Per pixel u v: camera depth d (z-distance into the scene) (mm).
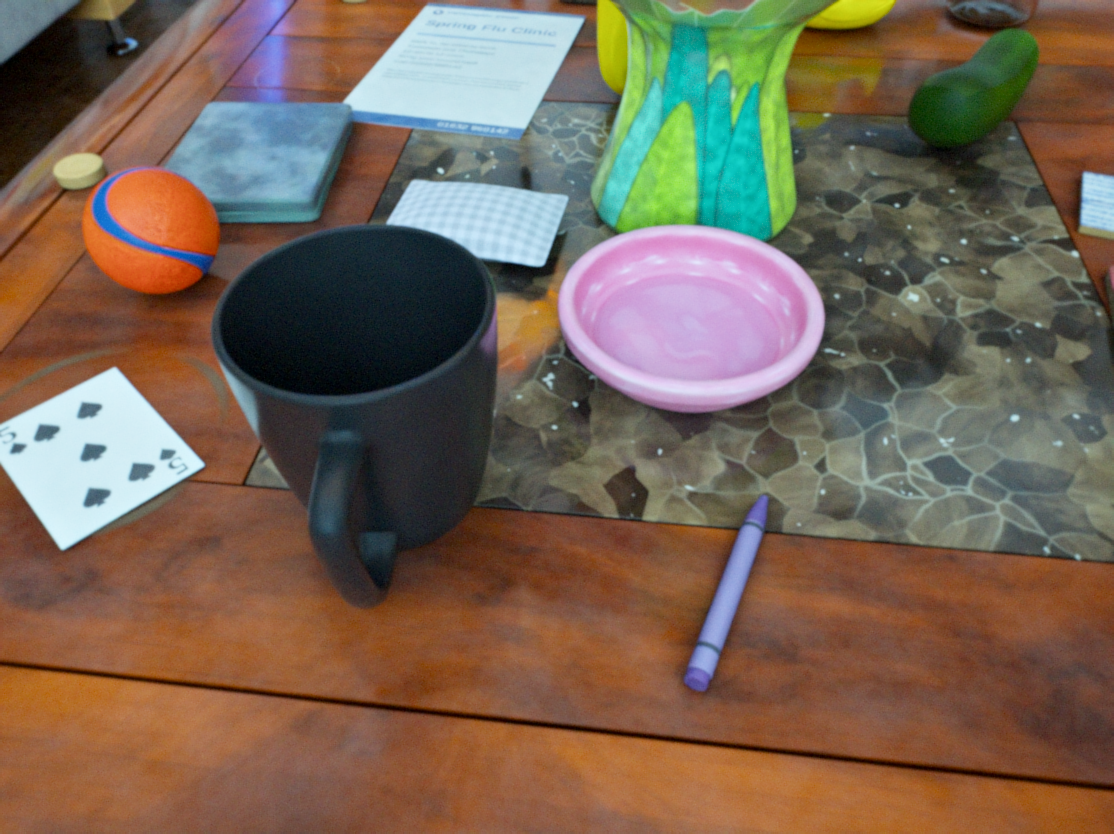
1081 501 362
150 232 423
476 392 301
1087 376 413
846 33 682
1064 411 397
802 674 310
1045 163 545
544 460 382
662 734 296
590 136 578
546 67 647
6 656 320
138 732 299
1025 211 509
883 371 418
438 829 276
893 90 615
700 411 397
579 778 286
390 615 329
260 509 365
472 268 319
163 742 297
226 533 357
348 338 362
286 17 721
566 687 308
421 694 307
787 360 380
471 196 485
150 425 399
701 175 460
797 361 380
